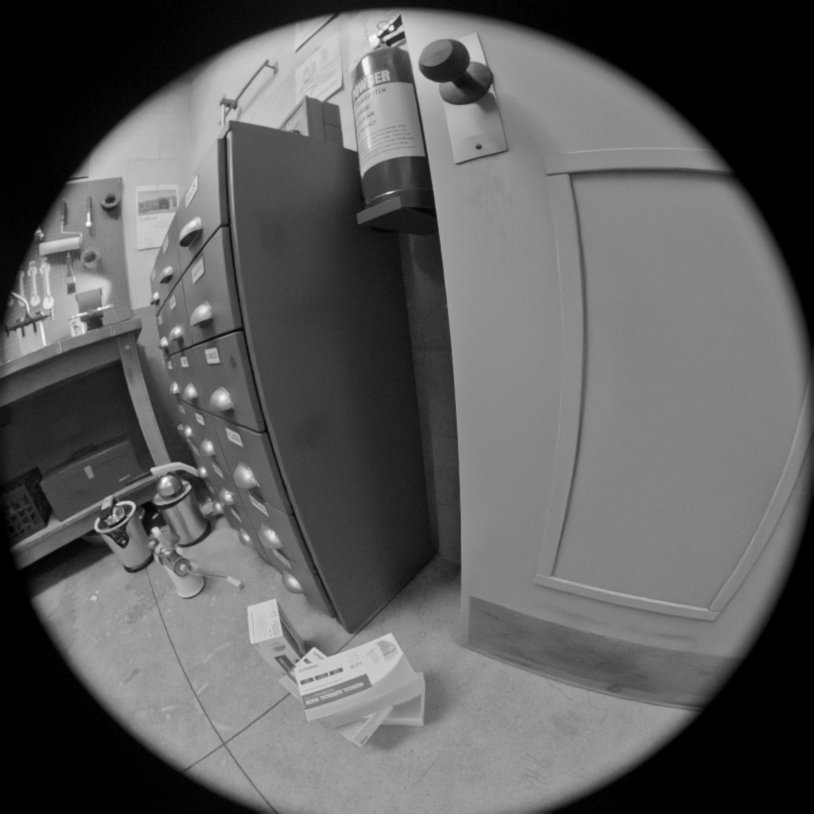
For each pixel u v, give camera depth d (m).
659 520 0.247
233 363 0.414
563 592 0.355
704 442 0.198
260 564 0.873
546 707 0.385
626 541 0.279
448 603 0.691
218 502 0.991
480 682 0.473
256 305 0.373
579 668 0.380
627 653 0.311
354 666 0.379
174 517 0.899
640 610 0.285
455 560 0.834
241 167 0.294
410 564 0.791
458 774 0.294
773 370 0.134
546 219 0.222
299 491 0.478
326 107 0.388
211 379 0.519
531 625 0.413
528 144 0.195
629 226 0.180
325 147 0.387
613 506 0.279
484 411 0.341
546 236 0.229
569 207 0.201
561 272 0.231
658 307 0.193
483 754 0.324
